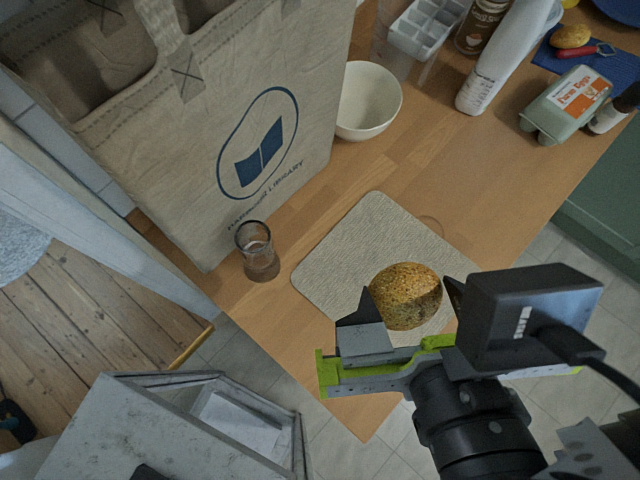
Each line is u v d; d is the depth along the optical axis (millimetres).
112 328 1518
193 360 1476
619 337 1458
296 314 590
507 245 611
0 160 358
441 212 629
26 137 354
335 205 637
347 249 613
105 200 518
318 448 1381
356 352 218
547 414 1392
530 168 646
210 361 1473
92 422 548
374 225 623
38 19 270
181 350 1488
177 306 1534
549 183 638
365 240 616
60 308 1545
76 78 321
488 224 621
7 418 1397
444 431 177
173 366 1469
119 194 531
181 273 843
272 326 586
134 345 1498
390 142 667
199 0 358
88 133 246
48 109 293
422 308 277
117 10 302
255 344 1486
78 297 1556
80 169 448
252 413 1205
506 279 127
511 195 634
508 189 637
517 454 155
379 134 671
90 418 549
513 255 607
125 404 553
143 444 538
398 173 650
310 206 638
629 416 137
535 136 662
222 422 1175
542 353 132
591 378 1421
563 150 654
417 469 1354
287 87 391
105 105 240
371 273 601
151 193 341
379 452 1372
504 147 658
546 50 708
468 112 667
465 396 168
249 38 296
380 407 551
